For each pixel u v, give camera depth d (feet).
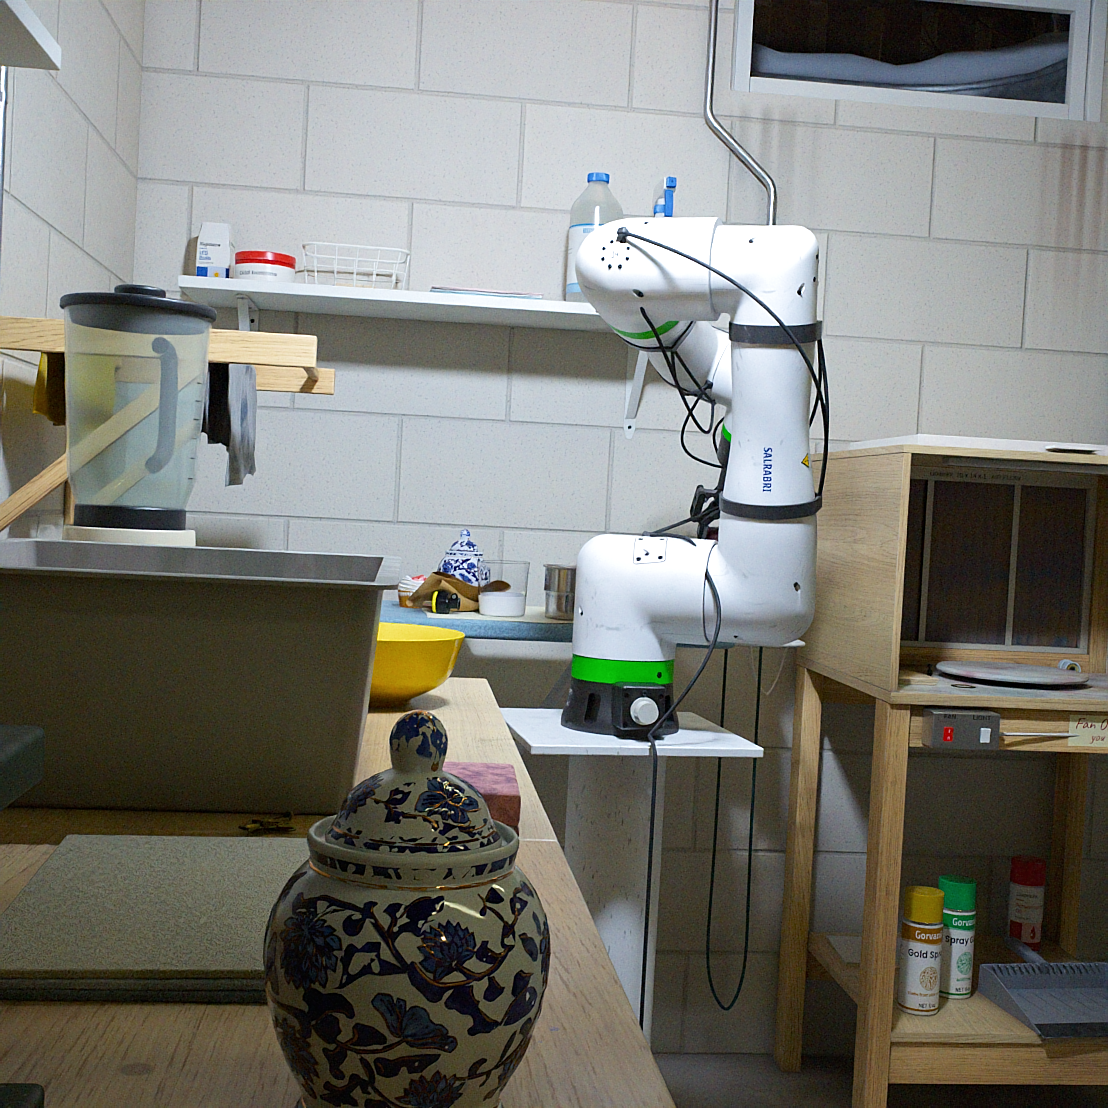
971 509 8.666
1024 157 9.070
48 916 2.015
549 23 8.711
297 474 8.649
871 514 7.657
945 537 8.679
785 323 5.436
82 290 7.224
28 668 2.798
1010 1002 7.688
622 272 5.520
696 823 9.003
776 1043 8.988
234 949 1.913
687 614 5.771
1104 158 9.126
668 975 9.021
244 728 2.857
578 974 2.001
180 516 4.636
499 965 1.367
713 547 5.882
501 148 8.708
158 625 2.814
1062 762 9.084
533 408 8.790
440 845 1.393
